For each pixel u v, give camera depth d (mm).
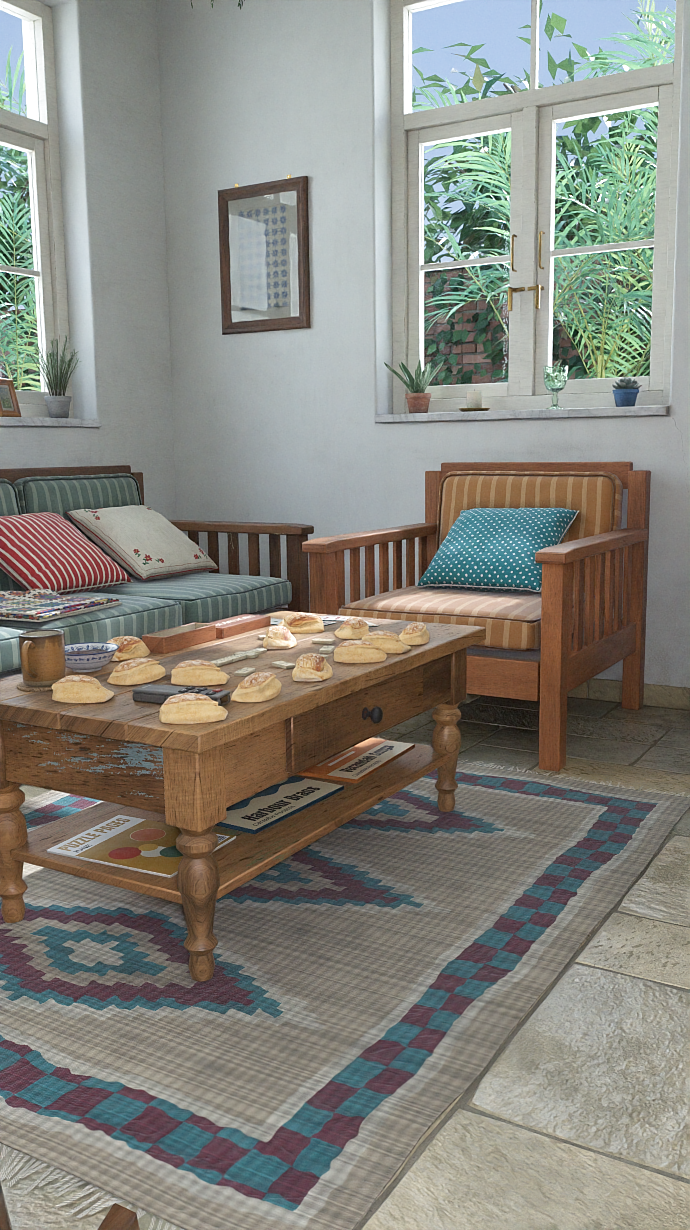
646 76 3486
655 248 3571
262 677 1840
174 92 4291
